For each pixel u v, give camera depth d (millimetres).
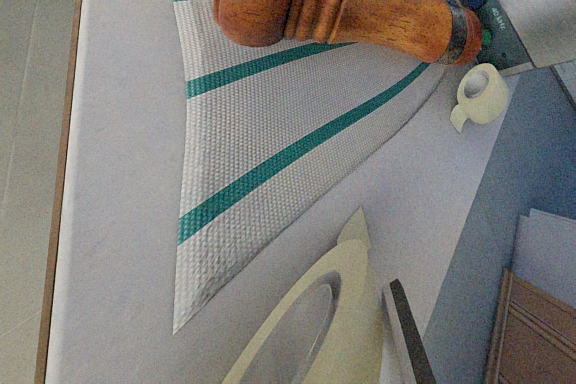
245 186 76
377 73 140
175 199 65
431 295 101
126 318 53
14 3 455
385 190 109
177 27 84
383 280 91
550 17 165
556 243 1019
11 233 355
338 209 92
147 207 62
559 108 2781
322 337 53
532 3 174
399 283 70
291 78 103
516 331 799
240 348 61
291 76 103
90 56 67
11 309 331
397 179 116
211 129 77
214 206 69
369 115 122
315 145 97
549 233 1075
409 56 169
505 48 198
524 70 186
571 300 821
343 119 111
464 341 743
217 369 57
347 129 110
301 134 95
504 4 194
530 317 813
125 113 66
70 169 57
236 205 73
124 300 53
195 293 60
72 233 53
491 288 909
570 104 3266
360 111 119
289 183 85
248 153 81
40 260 360
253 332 64
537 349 733
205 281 62
